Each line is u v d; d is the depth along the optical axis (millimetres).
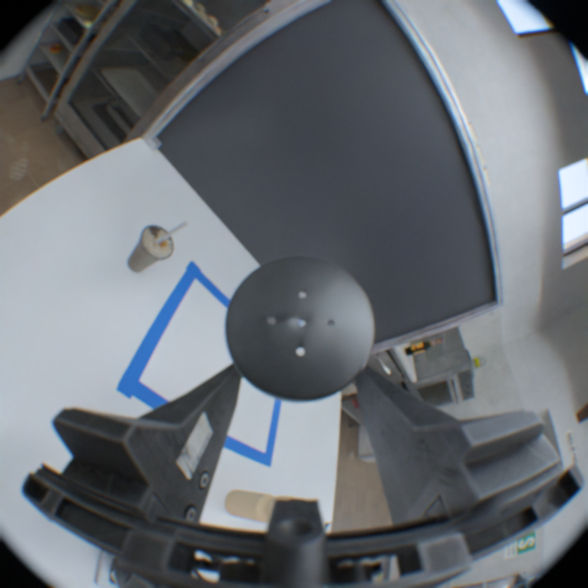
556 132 902
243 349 95
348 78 473
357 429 2719
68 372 308
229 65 475
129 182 532
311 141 600
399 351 1574
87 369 339
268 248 848
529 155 1103
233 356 94
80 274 379
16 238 274
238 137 612
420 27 806
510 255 1627
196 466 73
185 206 683
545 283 1686
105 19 623
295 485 628
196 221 703
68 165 977
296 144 611
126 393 384
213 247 729
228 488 463
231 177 695
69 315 341
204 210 749
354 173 642
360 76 464
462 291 842
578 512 609
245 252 856
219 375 103
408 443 66
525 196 1297
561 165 1032
